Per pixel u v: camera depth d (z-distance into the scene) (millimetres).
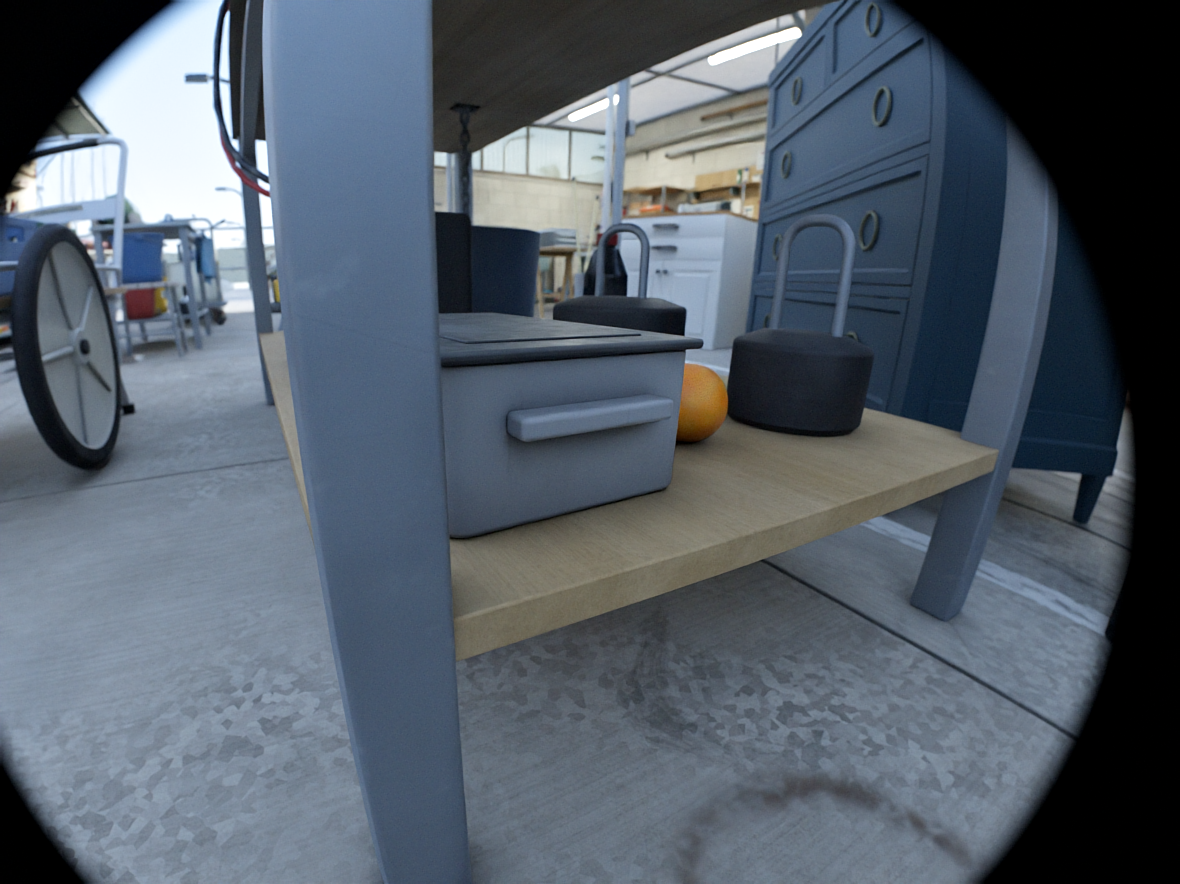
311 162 146
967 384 784
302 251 153
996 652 524
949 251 713
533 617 255
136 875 295
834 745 423
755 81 6010
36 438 1257
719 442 500
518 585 260
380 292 168
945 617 579
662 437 358
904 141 774
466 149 1226
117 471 1025
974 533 539
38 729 398
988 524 546
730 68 5579
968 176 669
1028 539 783
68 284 939
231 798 366
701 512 346
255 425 1364
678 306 693
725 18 697
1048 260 433
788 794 380
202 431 1309
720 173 7024
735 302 3132
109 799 348
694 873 325
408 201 163
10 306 754
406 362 180
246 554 720
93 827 322
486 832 355
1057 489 1005
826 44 1053
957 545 558
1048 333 732
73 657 495
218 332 4029
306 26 132
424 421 190
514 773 403
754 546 326
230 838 335
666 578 294
